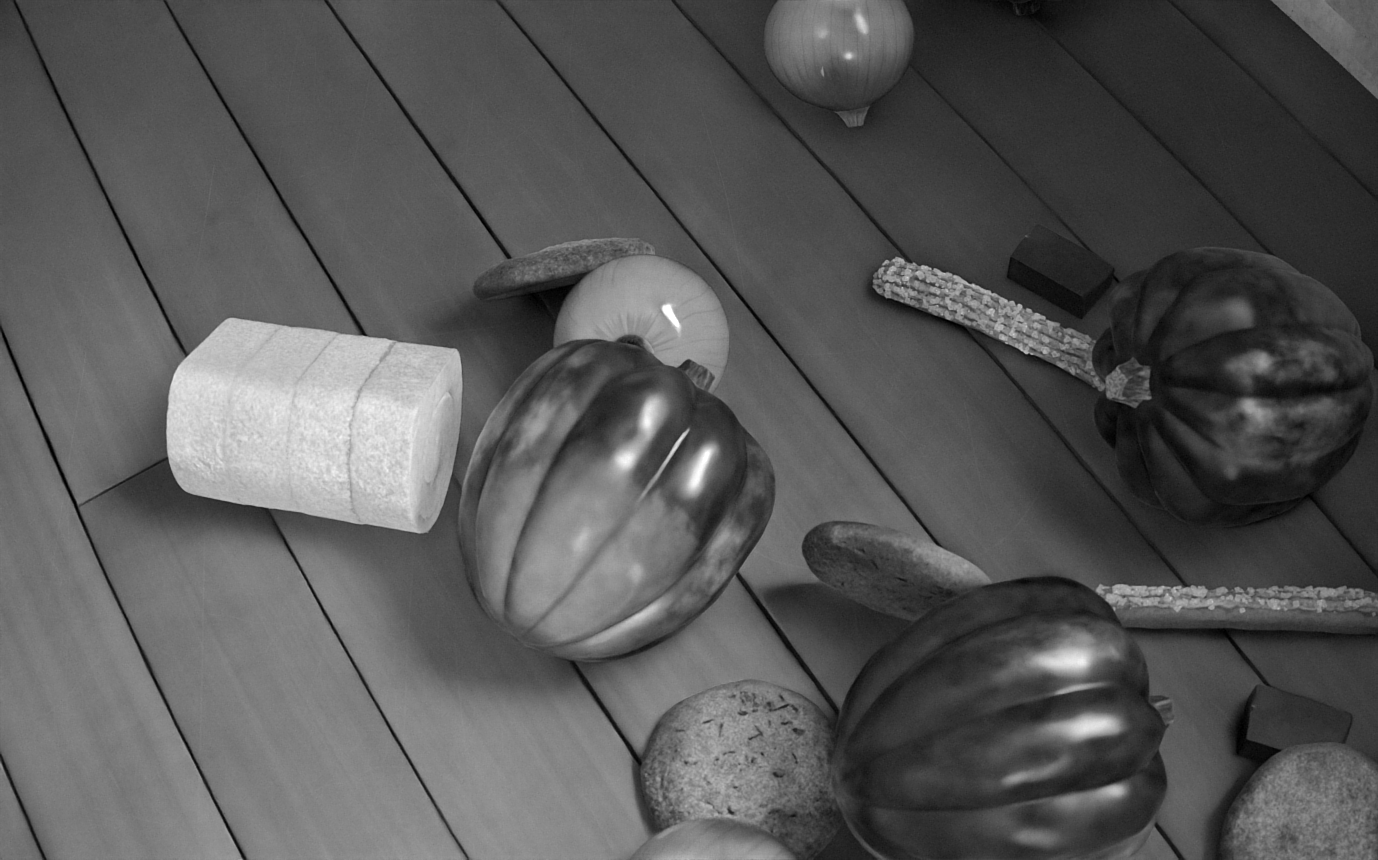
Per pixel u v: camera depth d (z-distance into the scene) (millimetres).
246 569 776
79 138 945
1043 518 784
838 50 860
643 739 729
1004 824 609
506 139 914
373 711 737
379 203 892
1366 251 867
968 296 830
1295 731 704
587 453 667
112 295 864
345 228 883
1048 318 845
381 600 767
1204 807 706
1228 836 679
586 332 763
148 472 805
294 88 940
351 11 972
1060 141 908
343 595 768
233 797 715
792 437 810
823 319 846
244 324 779
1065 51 946
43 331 853
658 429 672
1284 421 689
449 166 904
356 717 736
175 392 729
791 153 905
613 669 747
